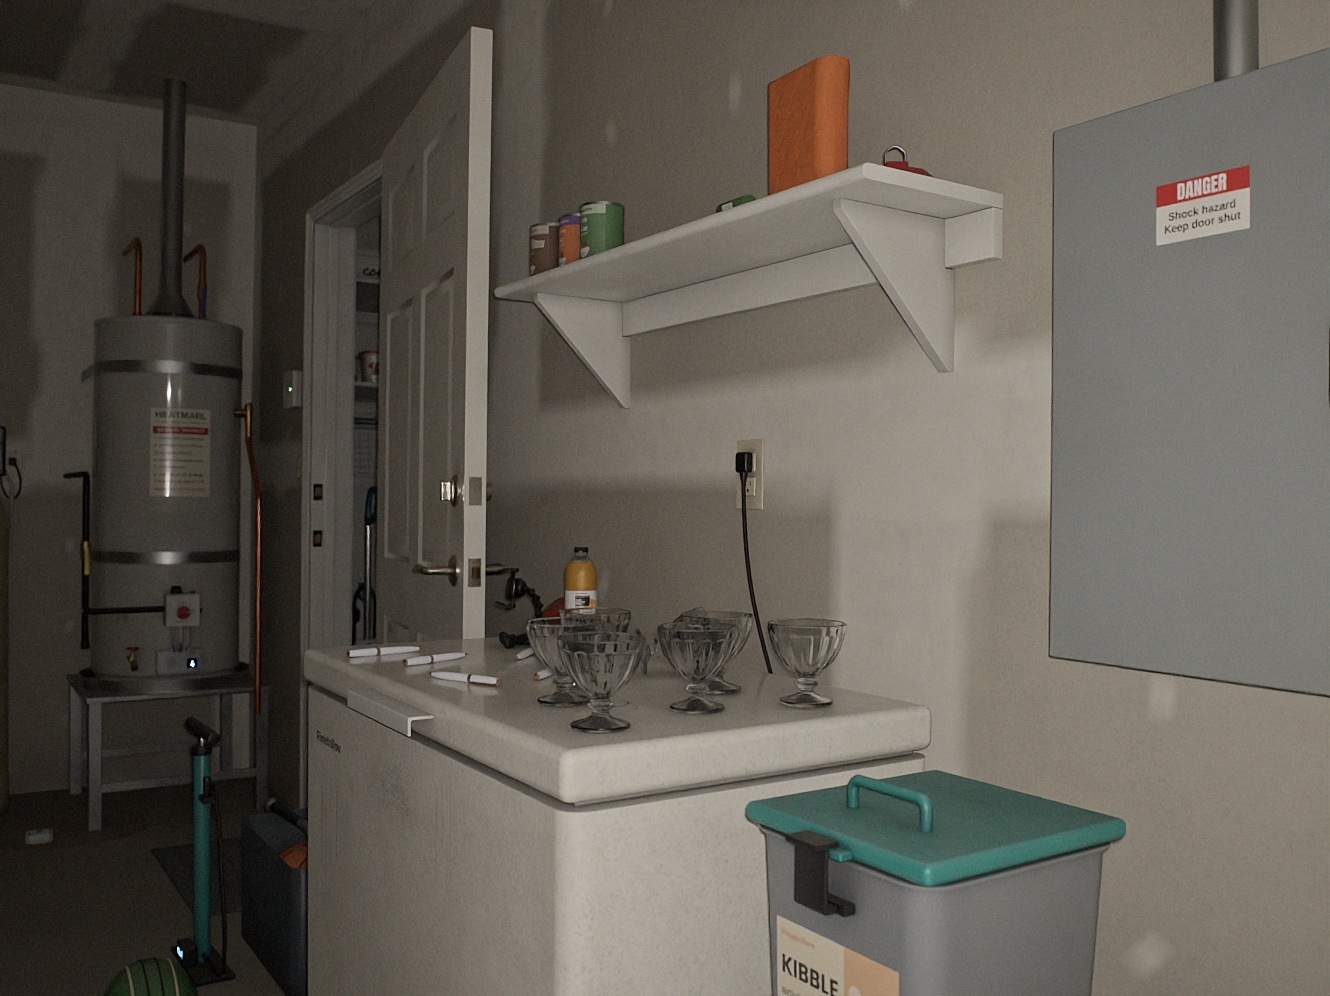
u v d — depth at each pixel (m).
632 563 2.207
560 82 2.472
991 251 1.458
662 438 2.123
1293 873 1.146
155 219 4.456
